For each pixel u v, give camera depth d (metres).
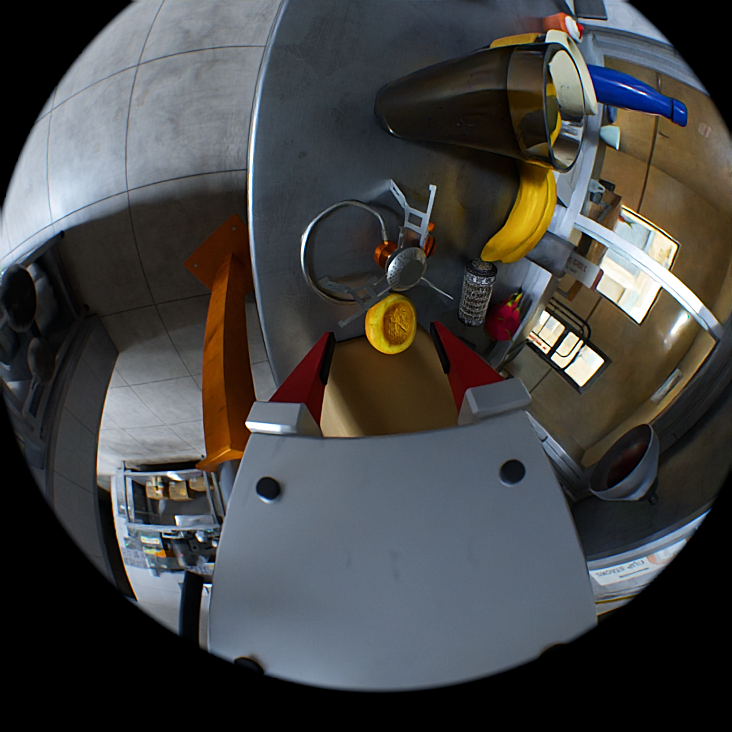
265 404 0.066
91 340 0.435
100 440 0.638
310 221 0.181
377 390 0.234
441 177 0.219
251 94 0.528
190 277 0.827
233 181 0.724
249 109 0.569
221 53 0.321
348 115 0.138
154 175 0.486
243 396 0.410
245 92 0.509
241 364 0.485
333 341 0.113
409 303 0.270
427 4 0.073
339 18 0.072
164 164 0.492
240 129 0.605
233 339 0.520
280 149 0.132
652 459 0.097
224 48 0.310
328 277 0.224
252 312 1.132
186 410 1.188
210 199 0.707
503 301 0.496
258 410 0.064
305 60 0.092
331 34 0.082
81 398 0.261
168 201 0.590
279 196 0.154
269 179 0.141
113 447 0.772
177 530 0.725
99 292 0.496
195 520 0.904
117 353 0.659
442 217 0.255
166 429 1.142
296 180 0.153
